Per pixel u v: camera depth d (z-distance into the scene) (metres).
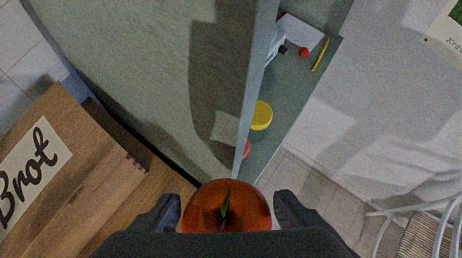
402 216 1.095
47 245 0.253
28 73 0.336
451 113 0.522
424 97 0.566
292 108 0.497
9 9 0.243
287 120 0.483
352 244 1.133
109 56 0.189
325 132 1.049
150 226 0.091
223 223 0.118
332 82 0.800
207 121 0.155
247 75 0.090
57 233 0.263
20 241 0.220
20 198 0.248
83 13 0.149
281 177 1.330
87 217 0.315
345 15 0.547
